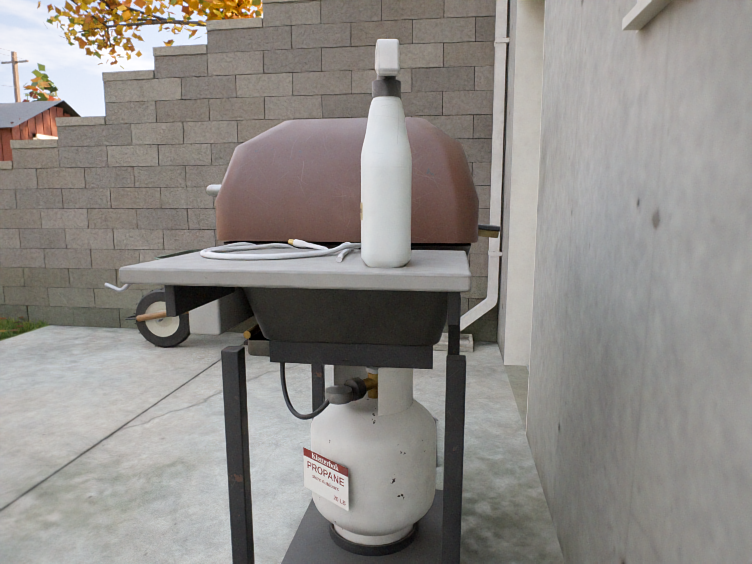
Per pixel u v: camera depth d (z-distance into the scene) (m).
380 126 0.587
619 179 1.031
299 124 0.917
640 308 0.901
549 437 1.680
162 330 3.473
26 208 3.995
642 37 0.911
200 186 3.770
